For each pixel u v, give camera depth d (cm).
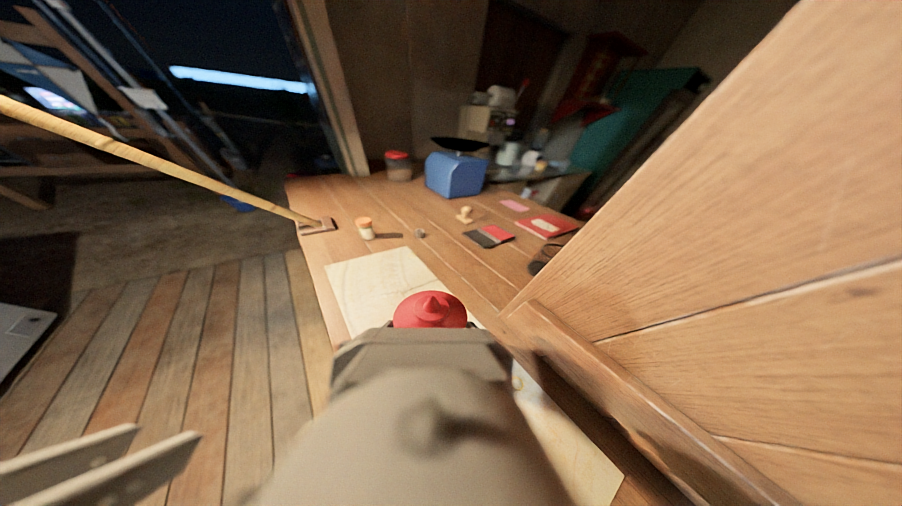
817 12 7.2
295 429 80.4
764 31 153.1
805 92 7.9
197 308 118.4
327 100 74.4
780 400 12.5
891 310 8.5
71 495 6.3
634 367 19.7
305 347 106.5
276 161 370.2
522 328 29.9
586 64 158.3
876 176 7.6
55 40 131.4
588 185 243.8
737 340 12.8
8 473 6.8
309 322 118.3
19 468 6.9
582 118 208.6
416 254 53.4
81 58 139.6
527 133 185.9
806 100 8.0
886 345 8.9
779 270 10.3
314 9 58.0
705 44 174.5
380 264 48.5
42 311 99.7
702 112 10.0
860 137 7.5
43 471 7.3
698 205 11.5
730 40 165.1
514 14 117.6
